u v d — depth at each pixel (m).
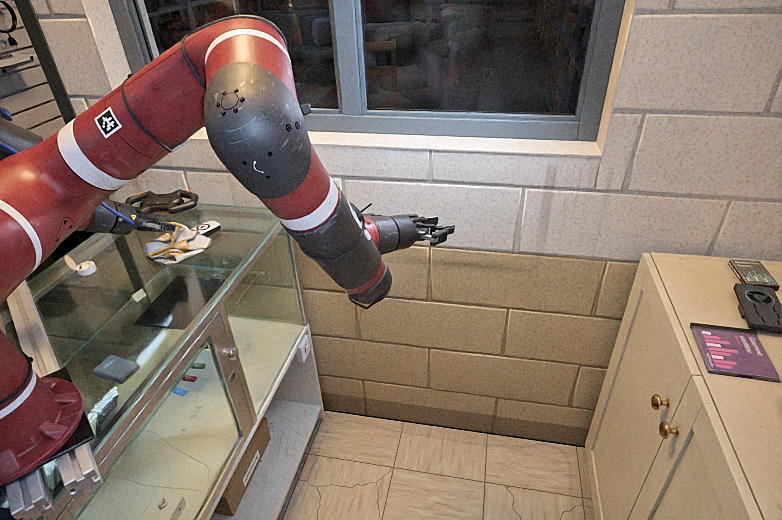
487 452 1.840
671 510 1.008
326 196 0.609
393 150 1.328
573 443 1.845
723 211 1.247
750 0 0.996
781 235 1.253
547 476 1.751
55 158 0.666
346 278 0.753
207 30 0.588
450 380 1.783
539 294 1.499
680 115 1.142
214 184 1.504
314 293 1.676
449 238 1.449
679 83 1.103
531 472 1.766
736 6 1.006
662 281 1.203
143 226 1.158
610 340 1.544
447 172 1.334
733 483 0.769
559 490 1.706
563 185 1.291
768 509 0.725
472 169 1.315
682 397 0.983
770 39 1.025
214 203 1.545
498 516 1.637
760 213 1.232
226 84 0.508
